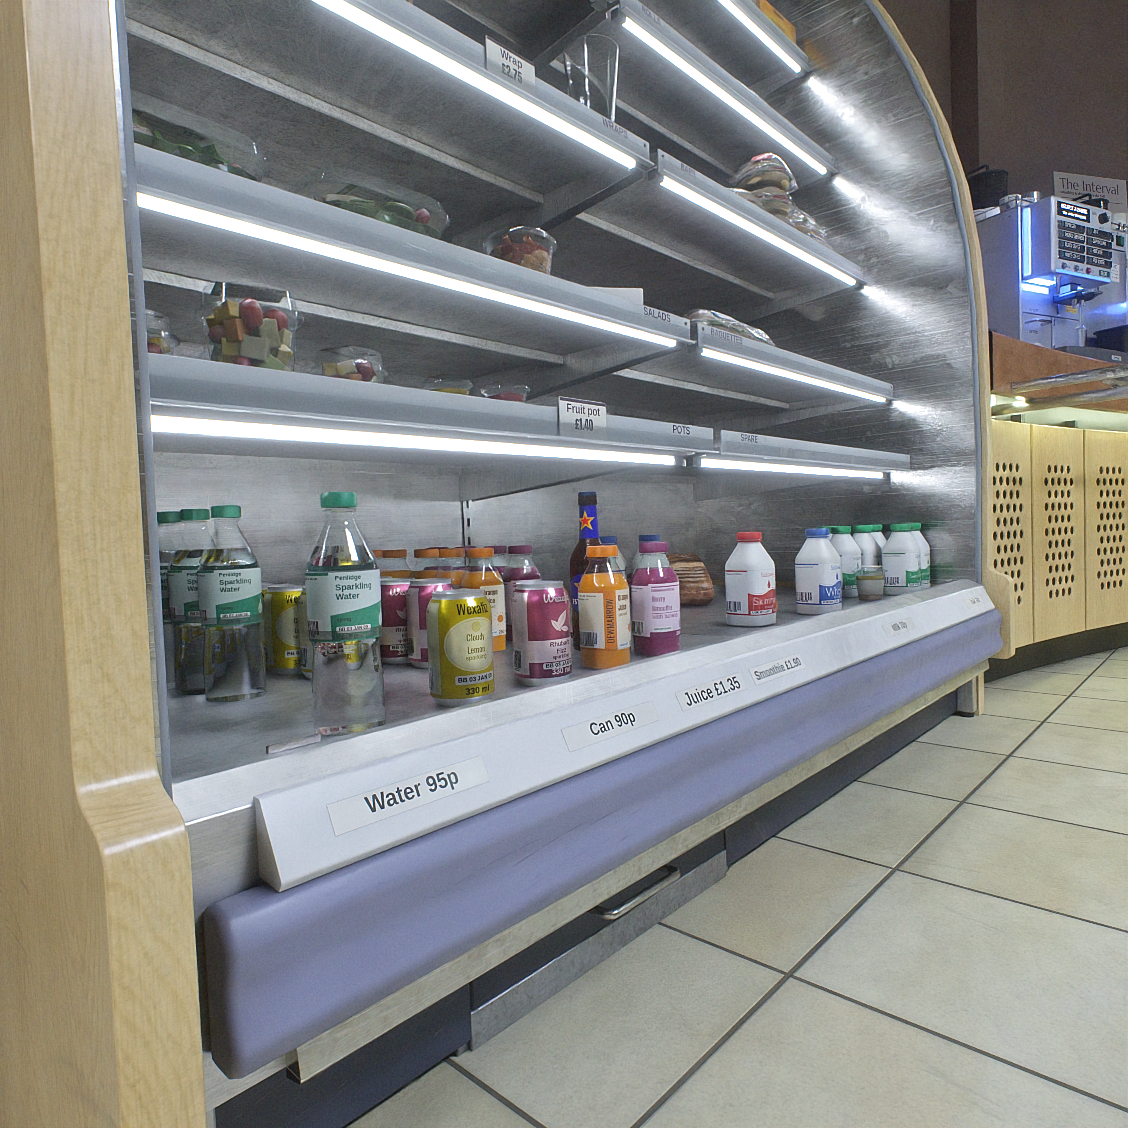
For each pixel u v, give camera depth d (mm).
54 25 382
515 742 607
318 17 865
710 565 2162
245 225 662
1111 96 3665
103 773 399
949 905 885
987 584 1684
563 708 662
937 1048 648
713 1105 594
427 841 523
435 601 754
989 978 743
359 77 981
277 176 1238
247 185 652
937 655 1330
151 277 839
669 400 1858
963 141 3284
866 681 1084
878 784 1296
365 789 506
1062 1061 627
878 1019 689
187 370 582
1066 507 2105
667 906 884
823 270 1810
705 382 1641
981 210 2520
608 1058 652
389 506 1422
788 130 1675
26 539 428
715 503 2139
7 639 475
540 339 1218
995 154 3261
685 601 1595
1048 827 1093
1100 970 749
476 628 750
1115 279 2607
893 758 1433
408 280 912
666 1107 594
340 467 1337
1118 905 871
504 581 1192
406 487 1450
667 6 1673
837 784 1236
